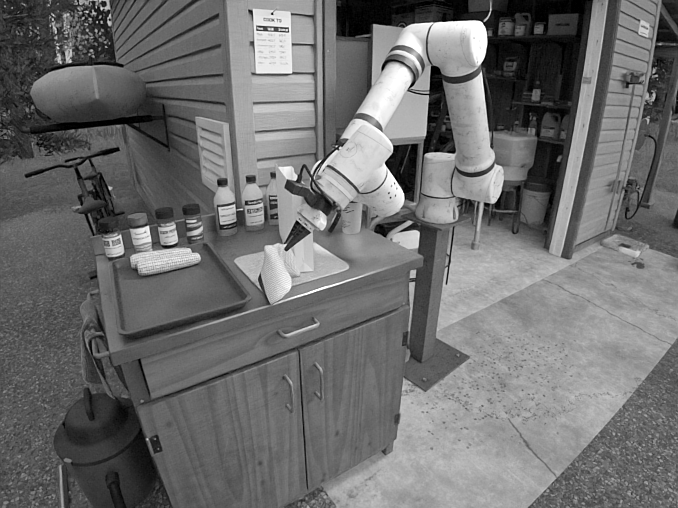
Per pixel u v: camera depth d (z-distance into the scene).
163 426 0.877
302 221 0.918
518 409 1.744
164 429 0.882
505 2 3.916
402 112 3.467
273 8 1.266
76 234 3.765
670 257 3.338
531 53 3.949
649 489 1.309
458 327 2.369
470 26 1.077
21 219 4.212
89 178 3.338
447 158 1.613
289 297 0.943
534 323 2.398
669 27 3.639
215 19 1.332
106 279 1.013
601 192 3.306
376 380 1.280
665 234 3.902
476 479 1.420
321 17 1.354
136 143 4.117
